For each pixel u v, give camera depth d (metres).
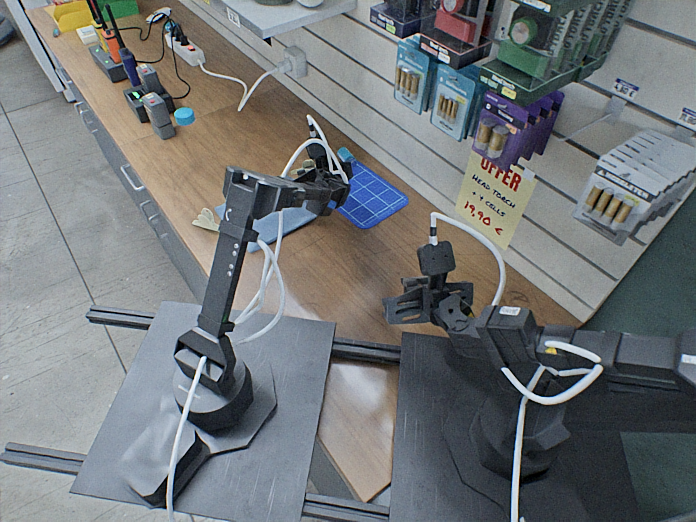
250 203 0.647
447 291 0.685
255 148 1.373
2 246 2.354
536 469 0.689
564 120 0.787
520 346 0.557
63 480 1.633
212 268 0.692
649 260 0.811
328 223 1.168
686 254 0.754
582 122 0.762
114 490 0.743
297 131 1.425
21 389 1.855
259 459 0.768
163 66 1.698
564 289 0.968
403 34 0.744
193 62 1.683
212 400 0.750
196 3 1.918
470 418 0.797
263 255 1.103
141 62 1.717
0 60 3.604
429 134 1.088
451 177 1.095
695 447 0.920
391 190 1.239
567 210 0.867
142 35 1.861
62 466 0.775
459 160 1.045
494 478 0.735
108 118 1.487
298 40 1.382
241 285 1.047
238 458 0.770
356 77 1.225
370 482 0.776
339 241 1.128
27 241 2.373
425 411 0.815
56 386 1.860
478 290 1.025
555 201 0.880
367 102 1.236
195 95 1.568
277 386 0.850
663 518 1.091
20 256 2.308
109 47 1.570
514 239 1.018
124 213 2.493
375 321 0.978
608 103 0.714
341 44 1.212
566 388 0.838
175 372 0.783
